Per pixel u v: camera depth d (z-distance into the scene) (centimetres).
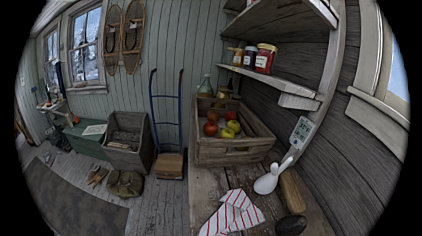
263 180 26.6
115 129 105.7
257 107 78.4
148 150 113.4
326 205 17.5
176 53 89.8
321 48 26.0
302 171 34.7
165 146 139.2
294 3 16.6
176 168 102.7
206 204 24.5
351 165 14.2
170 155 116.5
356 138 14.5
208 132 48.0
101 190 64.5
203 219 20.4
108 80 86.5
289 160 22.8
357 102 14.4
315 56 29.9
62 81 58.1
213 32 85.0
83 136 71.9
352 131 16.4
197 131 33.4
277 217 19.8
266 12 28.6
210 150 32.0
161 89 103.5
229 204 23.6
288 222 13.6
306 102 23.1
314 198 22.3
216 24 81.5
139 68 89.4
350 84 16.9
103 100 94.8
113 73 80.3
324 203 18.8
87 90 81.8
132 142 99.4
